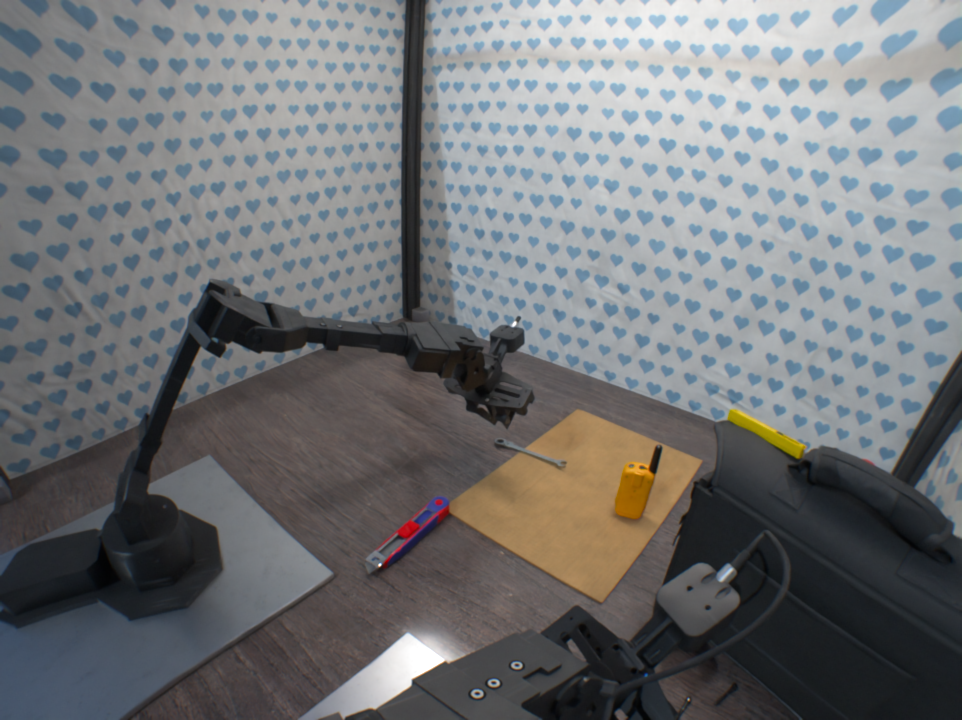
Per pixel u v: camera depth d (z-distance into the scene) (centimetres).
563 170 107.1
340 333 59.3
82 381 79.1
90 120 66.6
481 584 64.4
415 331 65.2
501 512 77.2
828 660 36.5
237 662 48.8
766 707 44.2
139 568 52.0
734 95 76.9
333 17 96.4
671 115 86.9
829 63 64.4
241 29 81.1
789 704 42.2
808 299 81.9
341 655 52.2
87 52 63.6
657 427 101.3
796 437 91.6
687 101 83.5
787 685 41.5
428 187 133.5
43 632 47.5
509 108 109.4
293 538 68.2
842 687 35.9
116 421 87.4
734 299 92.6
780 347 88.9
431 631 56.8
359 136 117.2
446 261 138.7
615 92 92.2
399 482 83.5
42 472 74.4
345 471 85.2
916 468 72.4
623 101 92.0
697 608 26.5
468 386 73.5
